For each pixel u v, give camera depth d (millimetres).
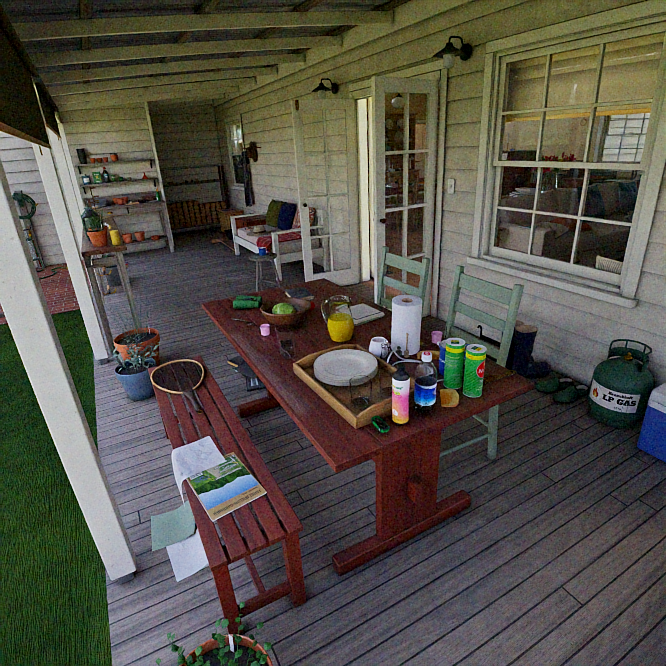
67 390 1347
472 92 3135
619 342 2617
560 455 2271
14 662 1436
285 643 1471
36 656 1454
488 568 1693
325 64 4793
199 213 9150
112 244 3536
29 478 2317
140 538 1916
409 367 1730
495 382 1589
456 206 3563
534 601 1555
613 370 2380
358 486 2151
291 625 1528
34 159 6601
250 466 1686
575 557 1709
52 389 1324
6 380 3402
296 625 1527
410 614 1542
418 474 1718
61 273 6603
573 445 2337
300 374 1678
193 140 8941
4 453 2530
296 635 1495
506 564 1704
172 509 2069
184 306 4827
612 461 2202
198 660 1118
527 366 2972
